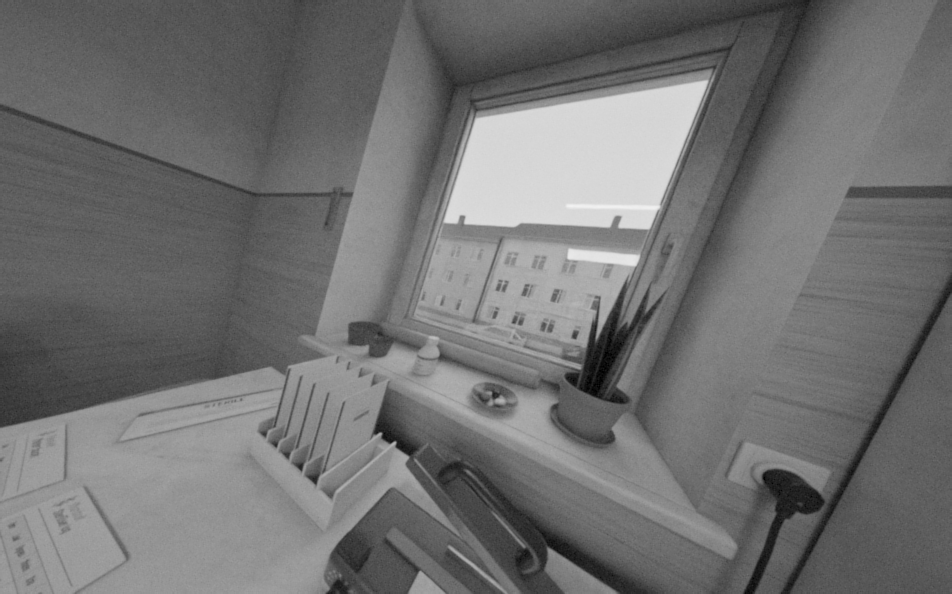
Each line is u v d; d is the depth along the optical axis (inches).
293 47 32.69
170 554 8.09
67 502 8.90
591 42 24.65
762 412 11.11
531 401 20.56
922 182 9.53
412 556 8.18
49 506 8.68
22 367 23.64
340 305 28.50
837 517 9.66
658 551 12.50
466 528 6.91
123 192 25.42
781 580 10.57
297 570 8.29
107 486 9.76
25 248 21.89
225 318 36.85
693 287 20.12
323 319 27.06
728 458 11.53
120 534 8.36
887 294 9.74
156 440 12.25
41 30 19.61
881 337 9.75
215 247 33.20
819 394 10.39
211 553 8.31
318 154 28.56
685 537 11.11
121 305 27.73
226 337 36.89
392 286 35.79
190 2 25.24
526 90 28.61
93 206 24.17
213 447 12.47
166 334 31.76
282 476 11.05
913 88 9.75
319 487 9.93
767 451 10.78
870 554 8.54
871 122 10.43
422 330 32.65
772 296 12.15
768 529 10.83
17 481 9.28
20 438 10.97
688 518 11.31
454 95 32.31
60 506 8.74
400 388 19.17
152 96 25.08
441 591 7.42
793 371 10.76
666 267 19.55
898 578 7.82
